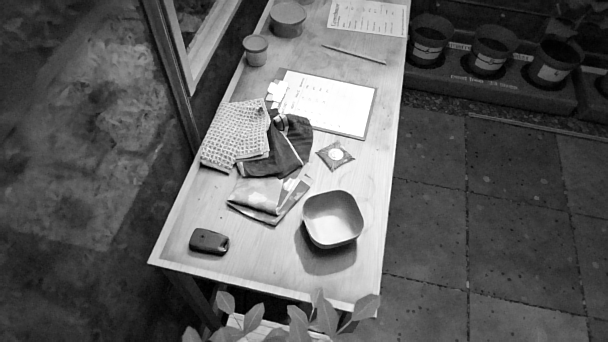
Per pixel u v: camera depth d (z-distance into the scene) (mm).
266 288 643
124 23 874
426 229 1589
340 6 1082
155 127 1174
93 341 1081
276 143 770
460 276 1482
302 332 238
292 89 894
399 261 1511
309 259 672
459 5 2335
